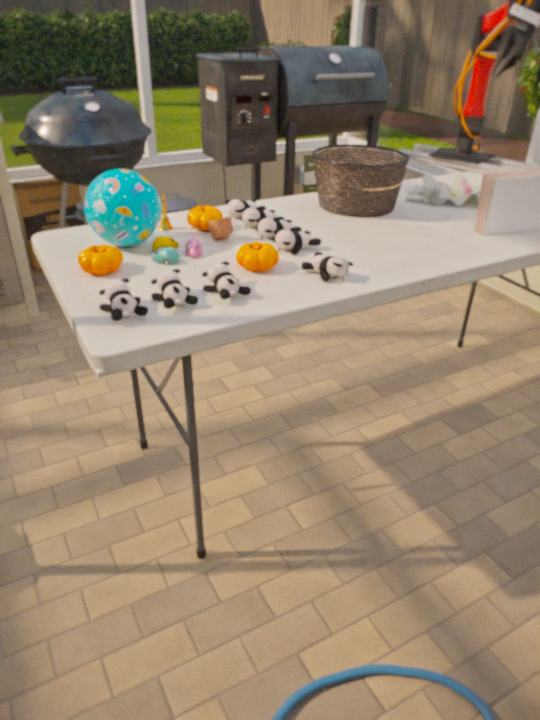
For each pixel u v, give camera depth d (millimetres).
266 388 2143
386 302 1217
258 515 1610
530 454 1852
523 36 1583
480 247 1412
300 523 1588
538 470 1788
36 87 8979
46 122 2327
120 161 2464
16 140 5783
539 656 1267
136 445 1853
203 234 1448
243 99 2642
